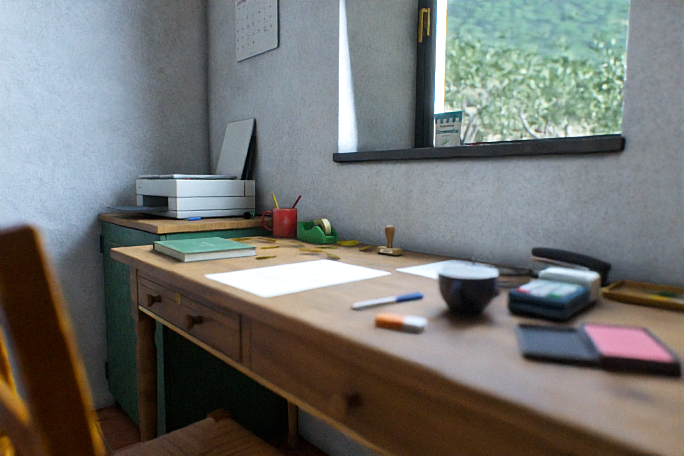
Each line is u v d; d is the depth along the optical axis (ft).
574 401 1.329
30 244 1.162
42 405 1.207
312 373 2.245
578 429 1.199
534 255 3.043
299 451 5.411
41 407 1.206
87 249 6.125
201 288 2.822
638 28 2.824
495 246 3.621
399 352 1.699
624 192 2.932
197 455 2.682
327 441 5.348
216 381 5.147
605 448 1.151
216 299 2.681
